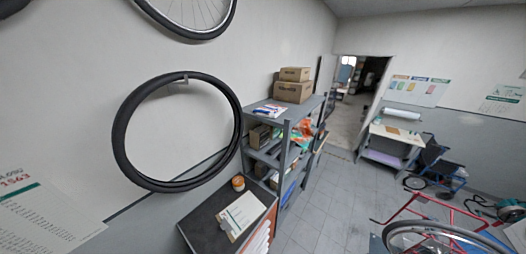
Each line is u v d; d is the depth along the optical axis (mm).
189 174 814
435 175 2133
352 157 2810
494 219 1567
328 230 1605
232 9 633
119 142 383
